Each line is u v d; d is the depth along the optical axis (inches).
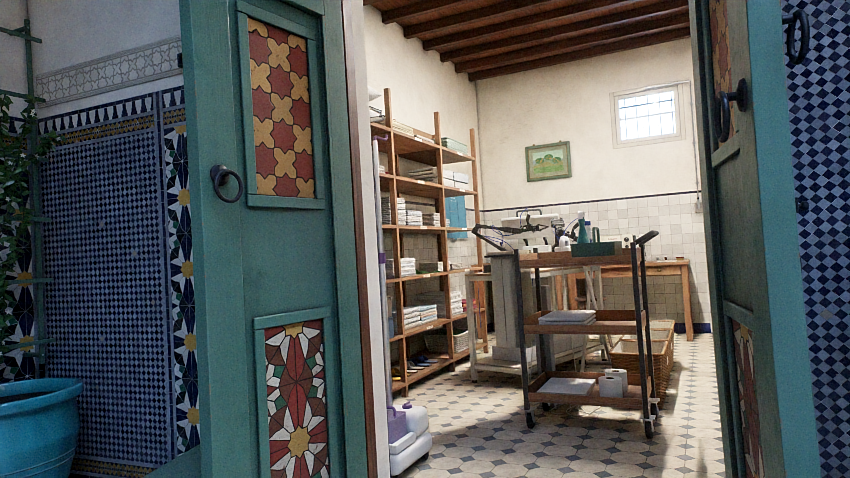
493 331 265.36
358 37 92.12
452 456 106.81
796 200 40.63
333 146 77.17
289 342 69.45
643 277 123.35
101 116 103.75
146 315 98.71
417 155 194.54
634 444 107.92
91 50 105.05
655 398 122.29
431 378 173.77
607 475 94.33
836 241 56.95
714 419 120.33
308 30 75.29
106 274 103.08
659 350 143.80
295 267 71.11
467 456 106.35
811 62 57.91
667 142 234.53
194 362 93.88
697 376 157.93
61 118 108.46
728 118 39.42
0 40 108.23
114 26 102.44
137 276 99.70
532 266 118.21
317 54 77.07
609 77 244.36
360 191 86.39
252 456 64.03
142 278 99.18
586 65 248.48
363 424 78.39
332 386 74.41
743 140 41.50
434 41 217.25
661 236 235.20
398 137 163.01
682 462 98.27
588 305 167.15
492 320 266.13
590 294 158.55
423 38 216.55
